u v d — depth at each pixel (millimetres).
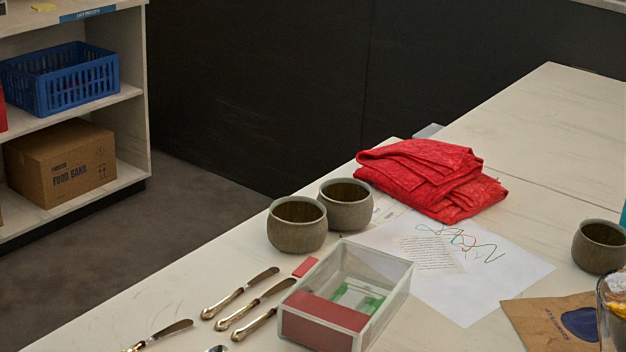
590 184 1261
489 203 1151
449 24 2195
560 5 1943
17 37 2639
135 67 2769
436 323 869
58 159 2588
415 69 2334
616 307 631
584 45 1938
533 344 824
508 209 1156
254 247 1010
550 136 1468
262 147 2921
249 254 992
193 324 842
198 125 3130
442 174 1140
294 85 2695
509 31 2074
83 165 2707
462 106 2270
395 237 1053
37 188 2598
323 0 2471
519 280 962
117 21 2746
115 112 2963
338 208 1035
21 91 2494
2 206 2620
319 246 1001
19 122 2424
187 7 2918
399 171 1169
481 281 957
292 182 2881
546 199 1196
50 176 2579
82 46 2806
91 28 2875
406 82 2374
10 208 2611
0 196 2691
